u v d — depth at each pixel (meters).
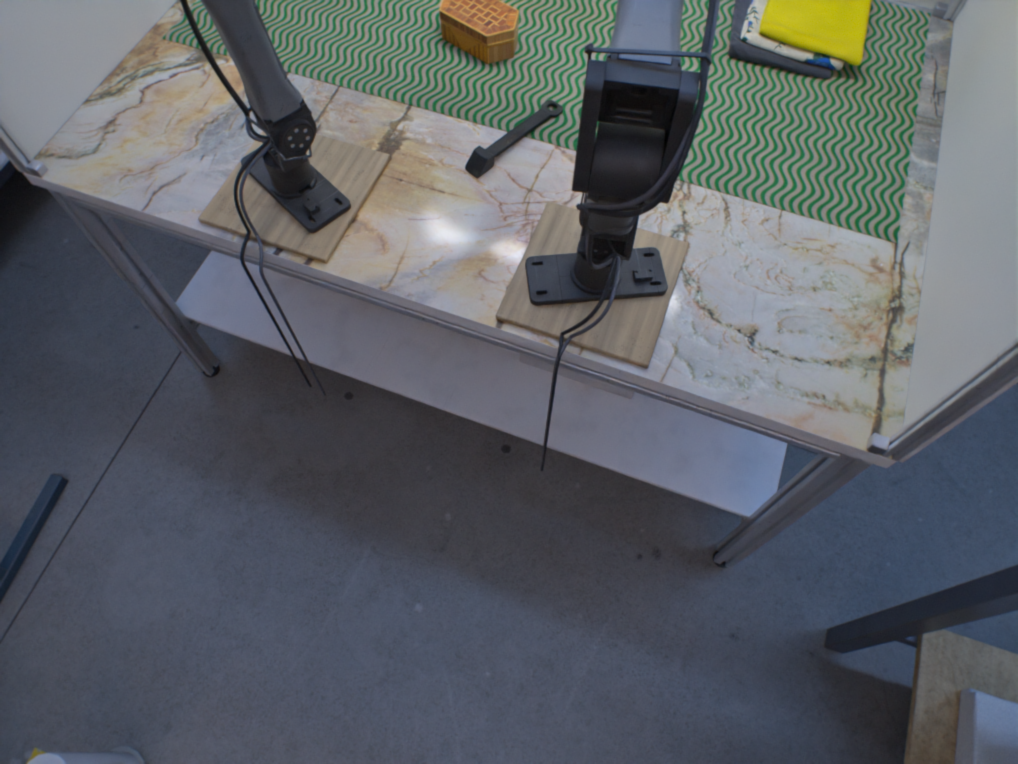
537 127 1.112
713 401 0.902
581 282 0.946
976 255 0.830
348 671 1.413
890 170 1.070
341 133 1.111
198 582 1.493
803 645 1.428
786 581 1.486
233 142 1.105
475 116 1.124
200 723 1.370
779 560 1.506
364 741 1.356
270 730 1.365
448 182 1.064
